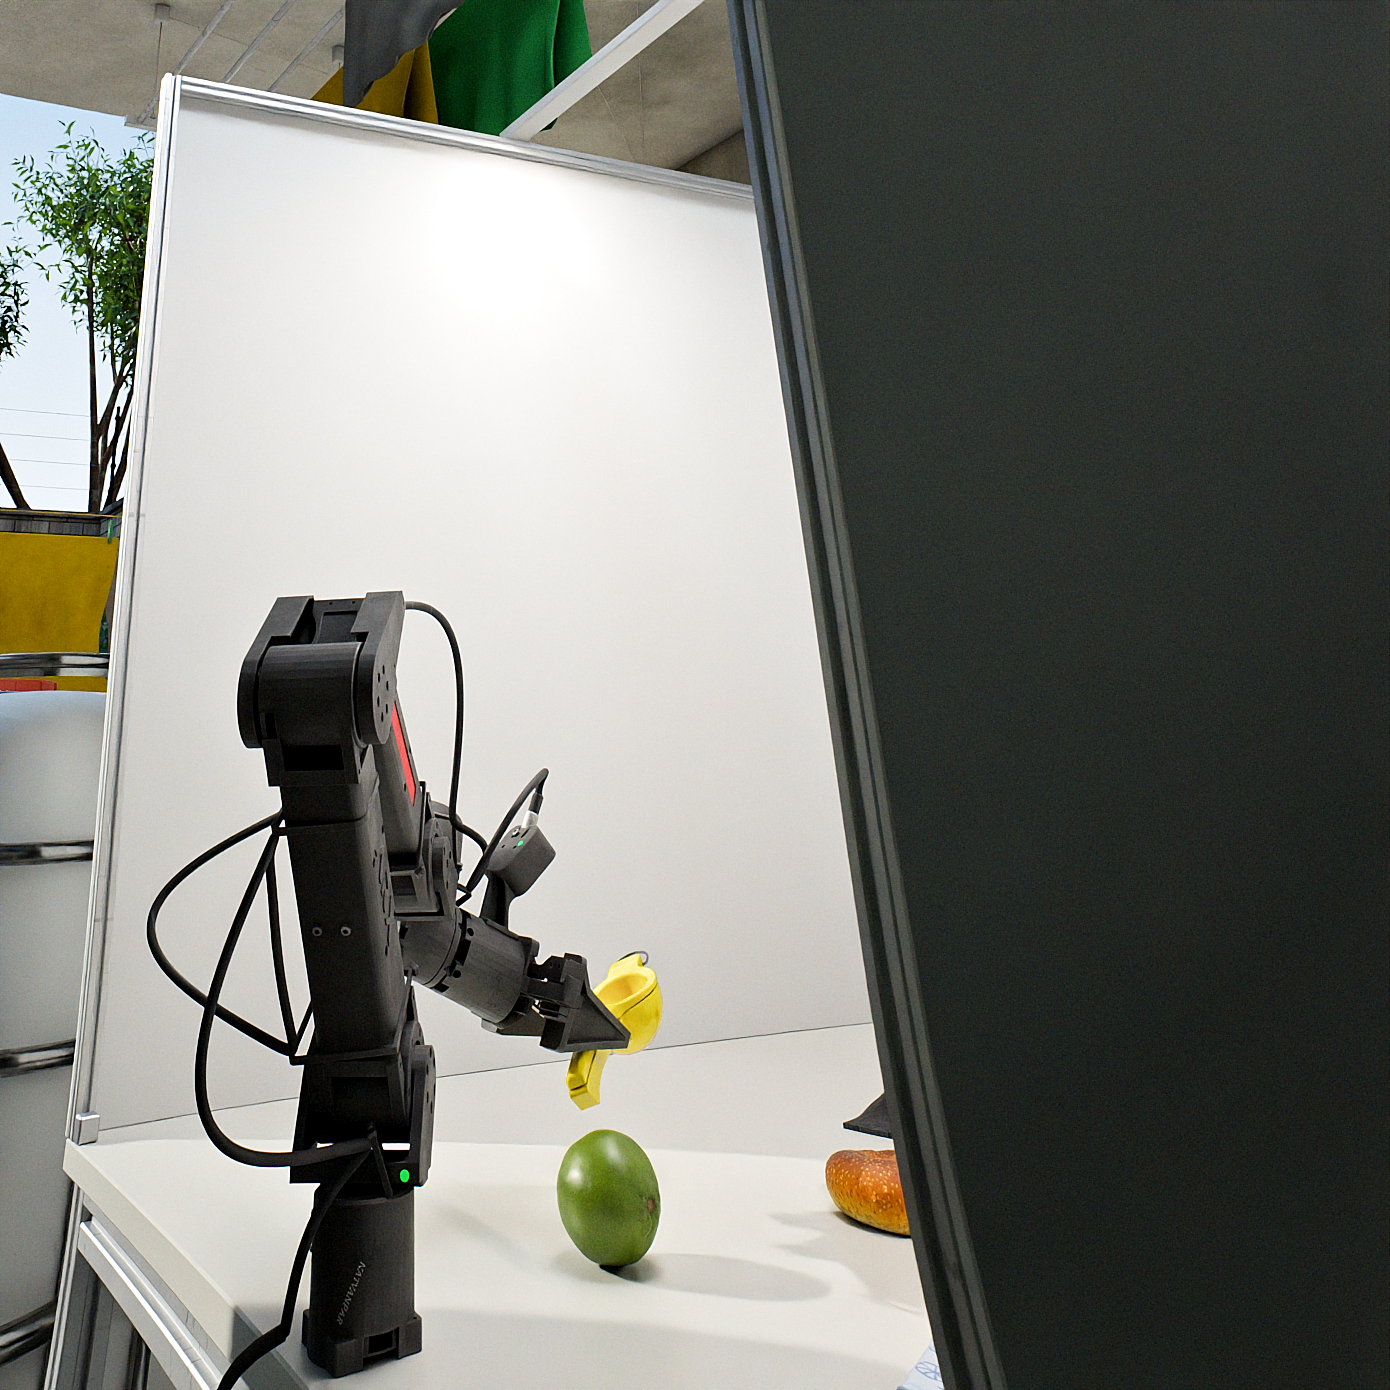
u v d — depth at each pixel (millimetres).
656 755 1669
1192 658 561
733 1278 877
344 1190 817
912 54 648
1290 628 596
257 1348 779
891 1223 954
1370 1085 509
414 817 950
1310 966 520
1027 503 556
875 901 468
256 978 1369
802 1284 872
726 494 1883
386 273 1784
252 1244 954
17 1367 1571
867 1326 826
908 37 652
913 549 519
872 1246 934
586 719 1648
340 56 3212
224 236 1700
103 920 1317
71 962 1718
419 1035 884
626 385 1884
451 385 1757
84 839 1782
